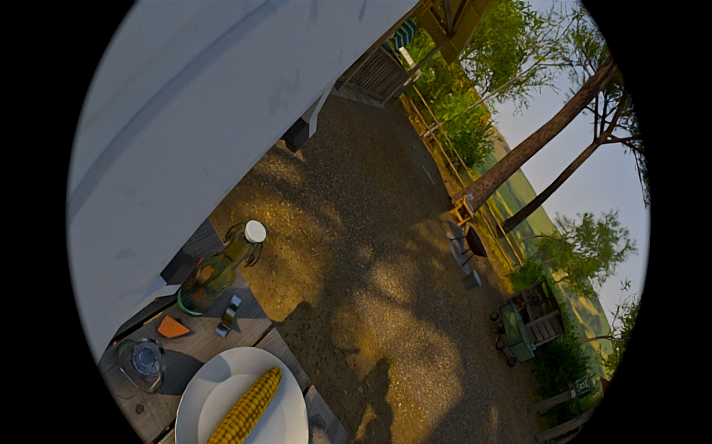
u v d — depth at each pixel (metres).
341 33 0.059
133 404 0.298
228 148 0.051
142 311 0.372
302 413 0.480
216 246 0.534
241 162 0.060
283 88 0.054
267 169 1.941
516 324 4.322
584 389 3.567
